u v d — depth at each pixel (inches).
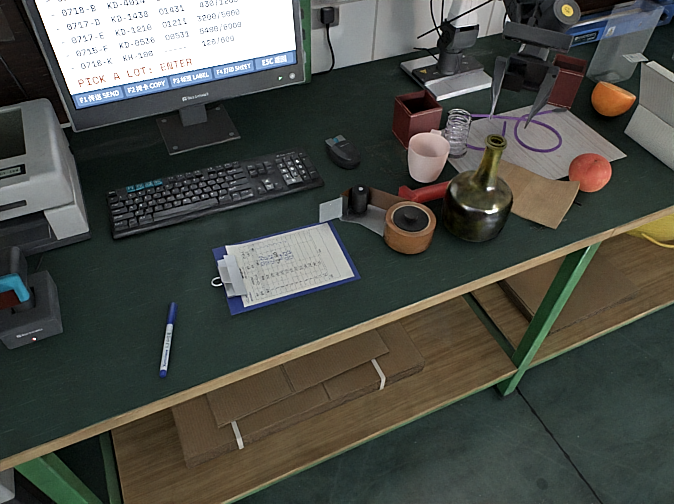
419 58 60.57
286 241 40.91
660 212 44.51
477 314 68.17
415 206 40.96
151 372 33.37
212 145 49.01
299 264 39.38
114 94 42.35
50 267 38.90
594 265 71.22
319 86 56.16
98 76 41.07
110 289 37.66
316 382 57.25
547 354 63.59
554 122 52.49
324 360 59.04
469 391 60.22
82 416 31.35
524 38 38.54
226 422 54.18
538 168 47.63
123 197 42.88
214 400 55.60
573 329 66.07
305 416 56.44
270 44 45.26
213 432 53.64
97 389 32.52
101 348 34.45
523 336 59.35
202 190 44.09
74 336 35.01
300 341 35.10
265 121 51.72
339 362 58.91
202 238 41.15
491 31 64.68
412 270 39.40
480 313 68.28
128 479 52.99
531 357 61.10
